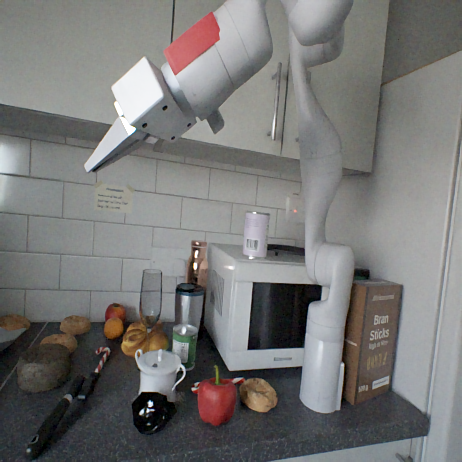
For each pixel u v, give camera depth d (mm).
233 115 825
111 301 1079
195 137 799
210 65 325
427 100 826
